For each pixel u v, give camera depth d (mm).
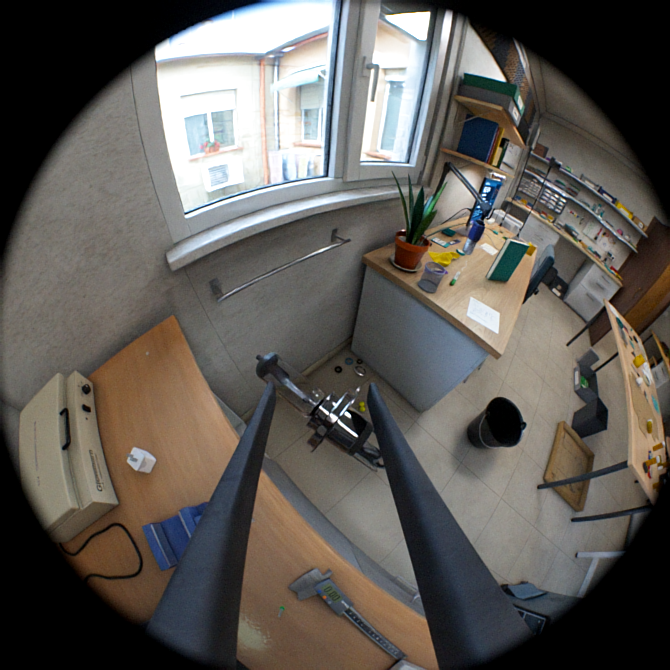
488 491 977
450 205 1267
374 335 1215
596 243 1755
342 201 595
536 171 1932
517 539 761
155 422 311
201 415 335
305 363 1270
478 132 647
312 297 919
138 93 117
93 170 152
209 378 754
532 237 2298
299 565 215
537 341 1767
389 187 759
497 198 2078
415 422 1241
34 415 156
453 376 920
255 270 620
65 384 238
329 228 718
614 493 752
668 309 946
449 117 628
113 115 111
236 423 1021
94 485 172
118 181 206
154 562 164
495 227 1542
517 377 1484
